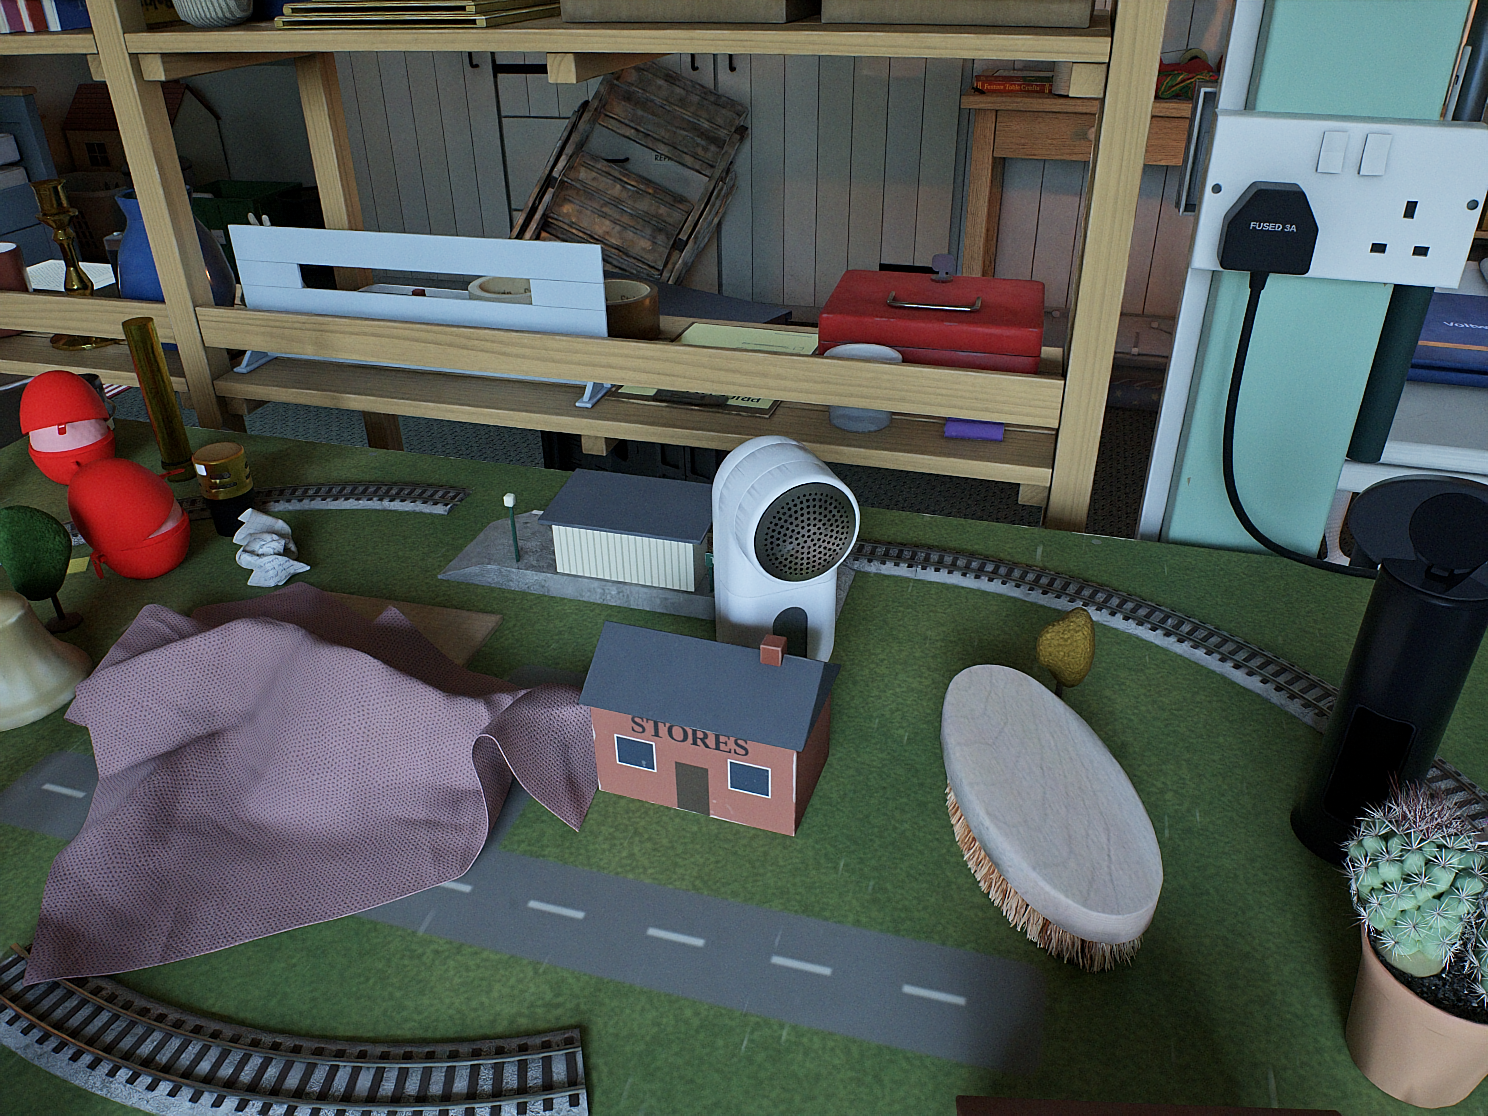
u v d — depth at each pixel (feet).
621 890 1.556
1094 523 7.385
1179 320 2.373
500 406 3.300
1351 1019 1.290
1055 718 1.669
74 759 1.811
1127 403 9.100
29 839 1.648
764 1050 1.330
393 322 3.238
